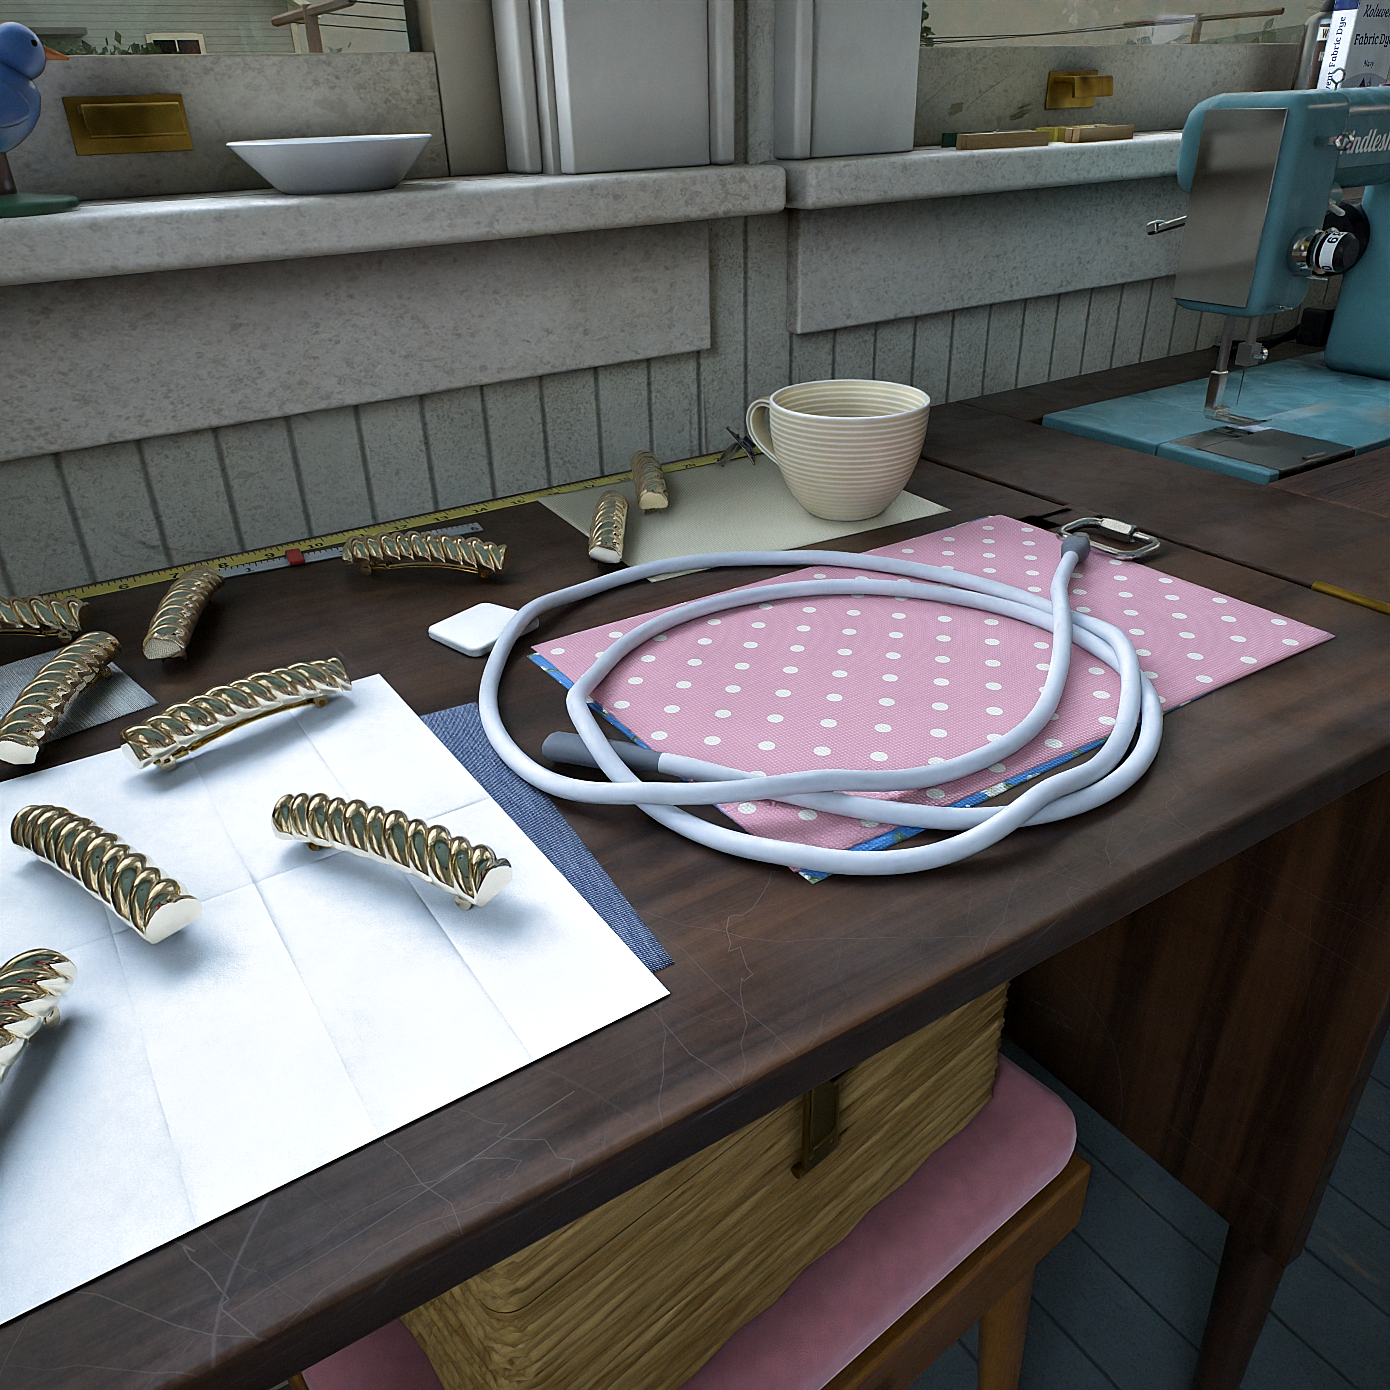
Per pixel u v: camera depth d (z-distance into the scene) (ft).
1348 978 1.938
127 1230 0.797
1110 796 1.223
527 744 1.389
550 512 2.174
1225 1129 2.279
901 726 1.393
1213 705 1.423
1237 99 2.171
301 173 1.872
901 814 1.190
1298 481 2.203
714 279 2.528
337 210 1.853
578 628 1.691
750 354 2.661
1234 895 2.098
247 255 1.809
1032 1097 2.053
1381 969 1.880
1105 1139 3.697
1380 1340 3.083
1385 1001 1.894
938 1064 1.816
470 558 1.847
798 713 1.431
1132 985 2.393
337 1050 0.943
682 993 0.994
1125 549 1.909
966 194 2.568
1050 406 2.777
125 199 1.951
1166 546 1.916
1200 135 2.266
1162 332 3.447
